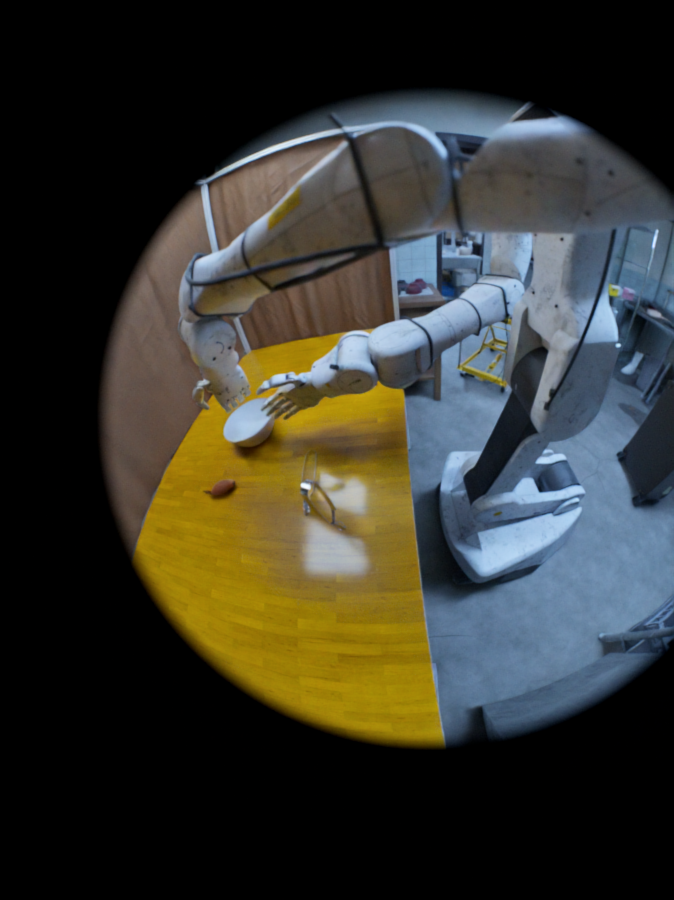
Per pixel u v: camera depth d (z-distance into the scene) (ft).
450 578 3.131
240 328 2.727
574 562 3.101
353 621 0.861
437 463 4.737
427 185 0.310
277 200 1.721
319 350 2.826
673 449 2.805
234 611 0.762
